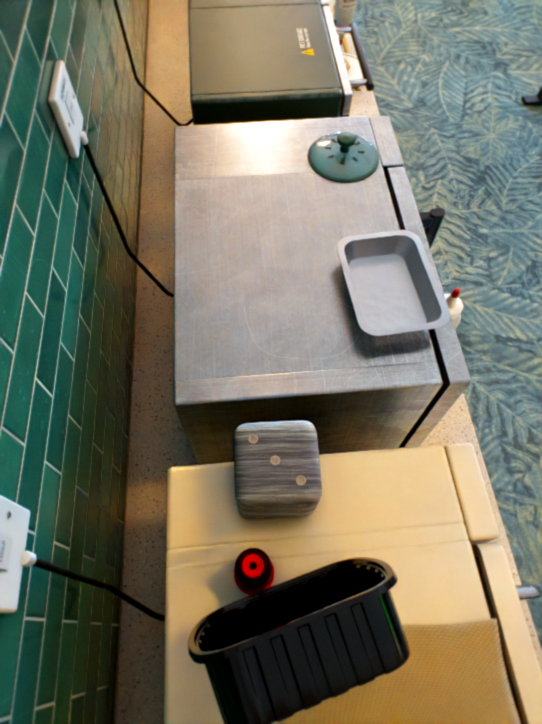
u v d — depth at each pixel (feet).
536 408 6.323
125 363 3.046
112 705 2.315
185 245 2.332
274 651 1.255
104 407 2.532
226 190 2.504
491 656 1.660
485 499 1.917
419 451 2.001
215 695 1.308
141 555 2.661
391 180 2.551
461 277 7.308
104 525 2.388
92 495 2.244
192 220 2.407
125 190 3.421
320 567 1.767
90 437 2.276
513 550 5.514
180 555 1.811
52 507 1.794
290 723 1.572
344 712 1.588
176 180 2.538
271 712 1.228
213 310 2.159
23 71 1.832
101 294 2.632
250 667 1.244
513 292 7.182
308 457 1.682
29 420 1.658
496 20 10.524
